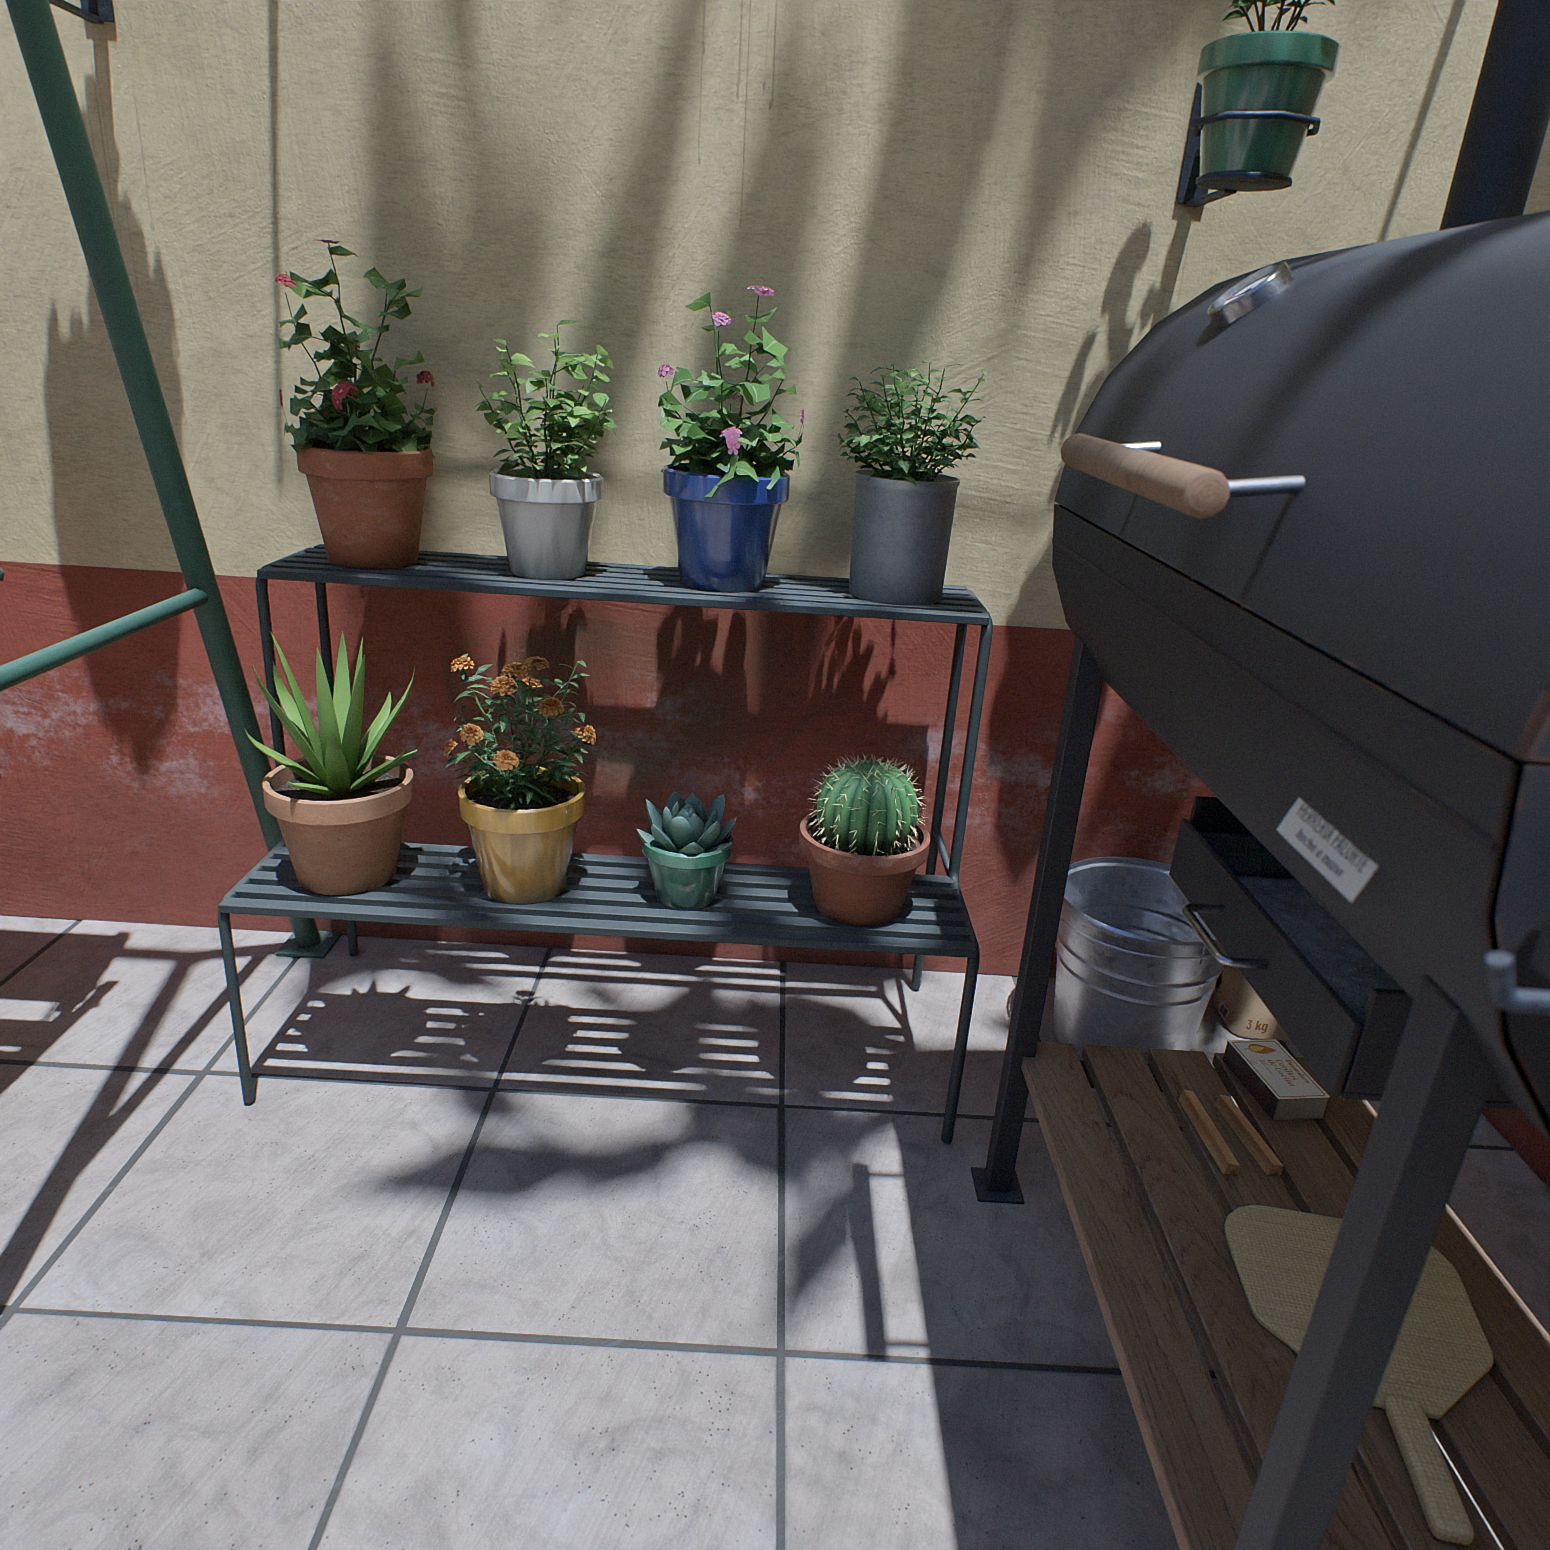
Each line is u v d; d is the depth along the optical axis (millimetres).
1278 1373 922
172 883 1857
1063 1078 1287
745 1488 1019
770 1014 1751
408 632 1692
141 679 1724
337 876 1375
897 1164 1442
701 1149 1446
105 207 1182
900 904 1417
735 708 1732
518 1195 1348
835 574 1653
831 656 1699
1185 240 1481
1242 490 629
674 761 1766
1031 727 1739
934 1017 1773
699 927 1375
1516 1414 917
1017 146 1442
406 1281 1217
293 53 1411
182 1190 1321
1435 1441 854
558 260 1498
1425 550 500
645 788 1784
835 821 1346
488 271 1504
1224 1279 1014
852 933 1401
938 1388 1131
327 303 1521
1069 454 863
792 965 1893
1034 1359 1172
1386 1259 555
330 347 1347
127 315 1238
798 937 1368
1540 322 512
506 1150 1421
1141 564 864
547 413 1460
